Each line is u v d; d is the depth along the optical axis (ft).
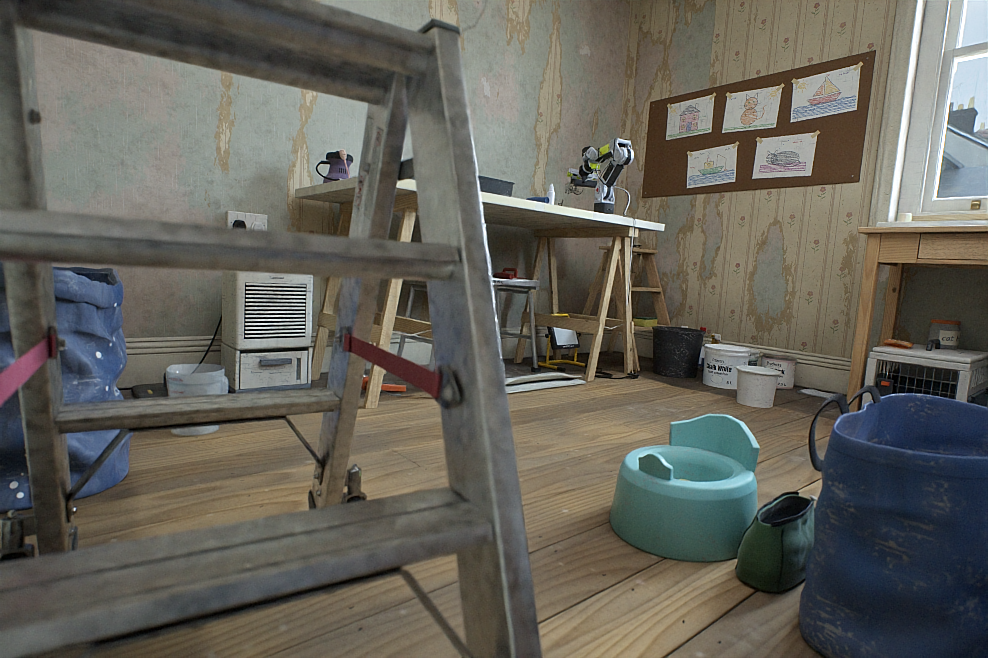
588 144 11.195
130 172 6.339
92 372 3.628
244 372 6.401
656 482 3.369
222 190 6.976
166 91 6.468
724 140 10.326
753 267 9.973
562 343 9.751
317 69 2.174
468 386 1.688
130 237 1.268
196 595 1.168
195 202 6.798
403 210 6.321
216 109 6.824
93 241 1.277
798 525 3.084
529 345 10.697
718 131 10.413
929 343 7.111
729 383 8.771
